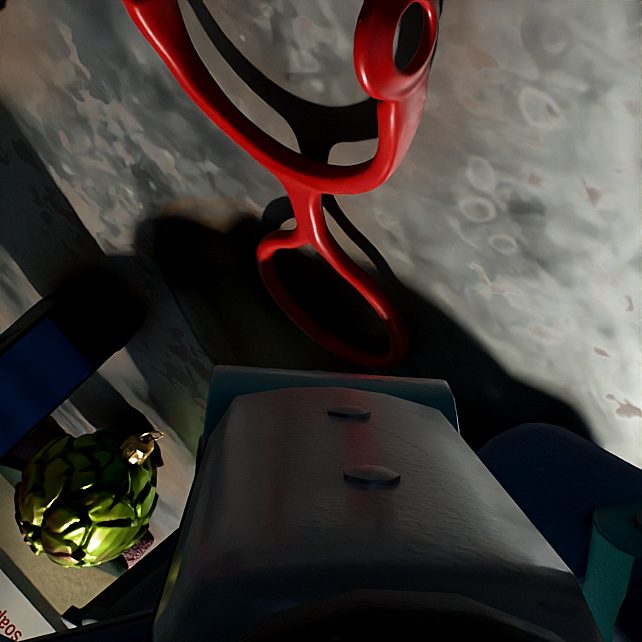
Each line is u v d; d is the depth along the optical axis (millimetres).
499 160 235
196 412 469
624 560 98
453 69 225
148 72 302
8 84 364
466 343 294
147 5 251
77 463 521
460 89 227
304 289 330
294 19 246
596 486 106
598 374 265
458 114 233
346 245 298
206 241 349
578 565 104
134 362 475
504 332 278
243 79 275
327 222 296
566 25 198
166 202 350
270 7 249
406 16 223
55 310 412
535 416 297
